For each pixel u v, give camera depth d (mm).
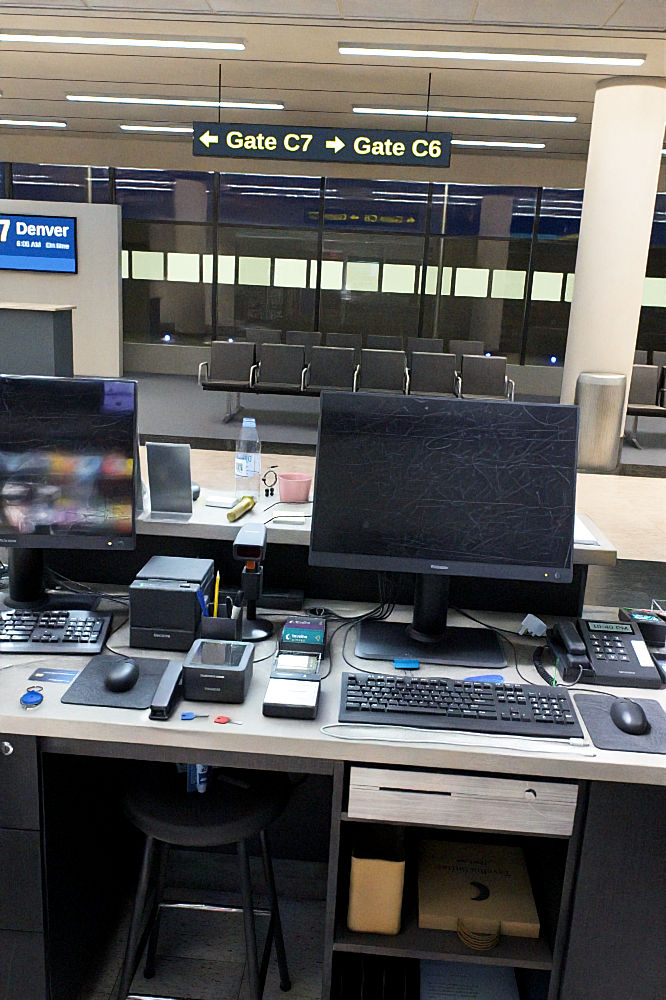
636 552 5799
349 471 1820
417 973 2033
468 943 1699
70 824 1820
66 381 1857
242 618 1872
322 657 1852
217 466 7661
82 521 1895
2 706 1593
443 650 1907
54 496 1884
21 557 1996
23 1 4144
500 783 1556
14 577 2011
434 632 1957
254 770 1834
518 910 1761
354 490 1816
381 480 1815
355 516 1810
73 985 1909
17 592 2018
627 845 1578
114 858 2170
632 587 5117
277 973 2175
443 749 1528
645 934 1622
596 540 2062
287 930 2319
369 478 1817
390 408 1829
